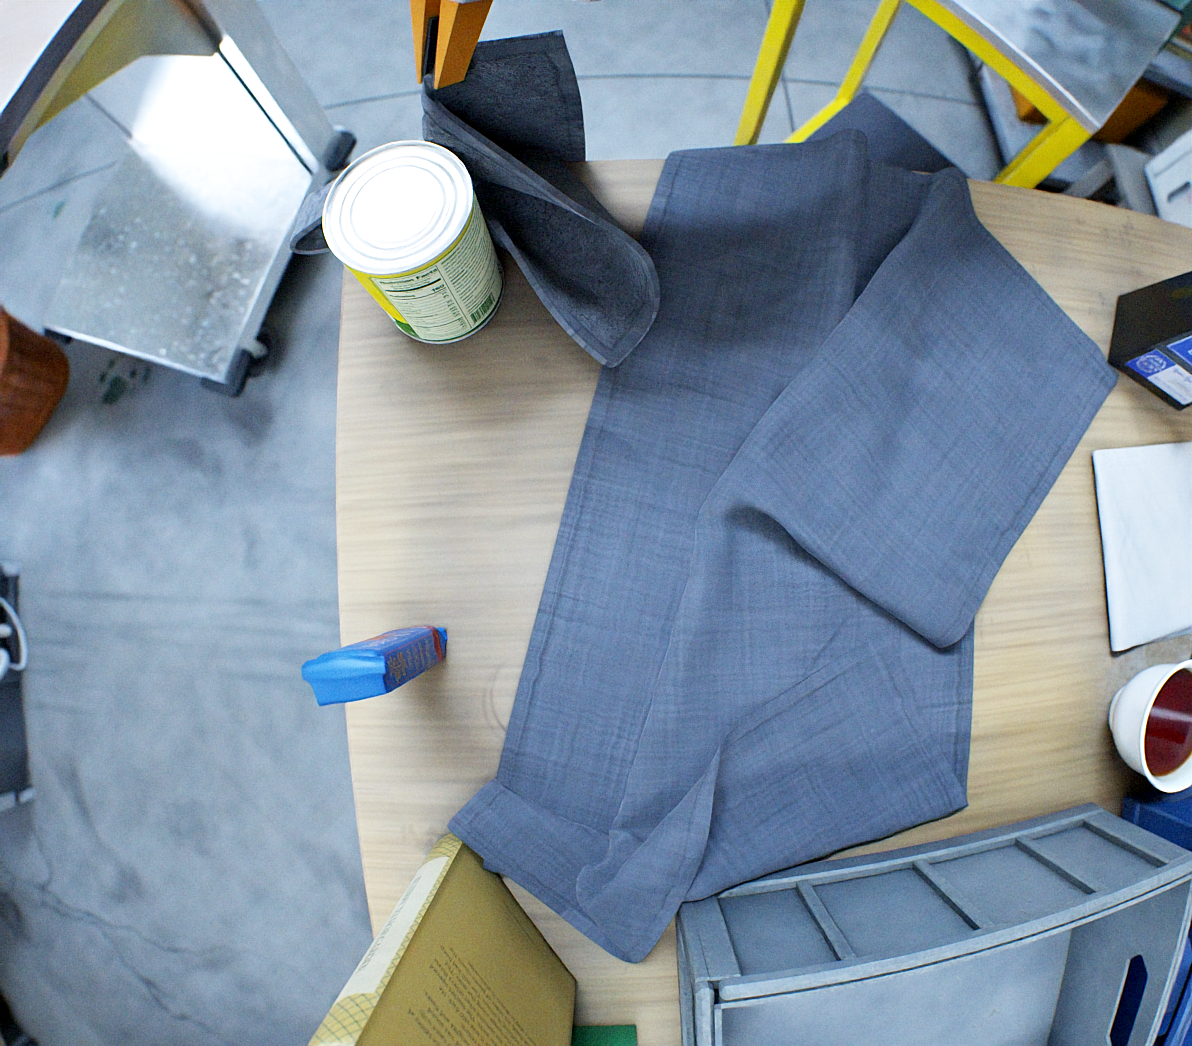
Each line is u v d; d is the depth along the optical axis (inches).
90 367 49.25
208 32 26.26
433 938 10.18
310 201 14.74
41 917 47.25
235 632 48.39
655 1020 14.31
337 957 47.37
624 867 12.84
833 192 14.26
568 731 14.53
